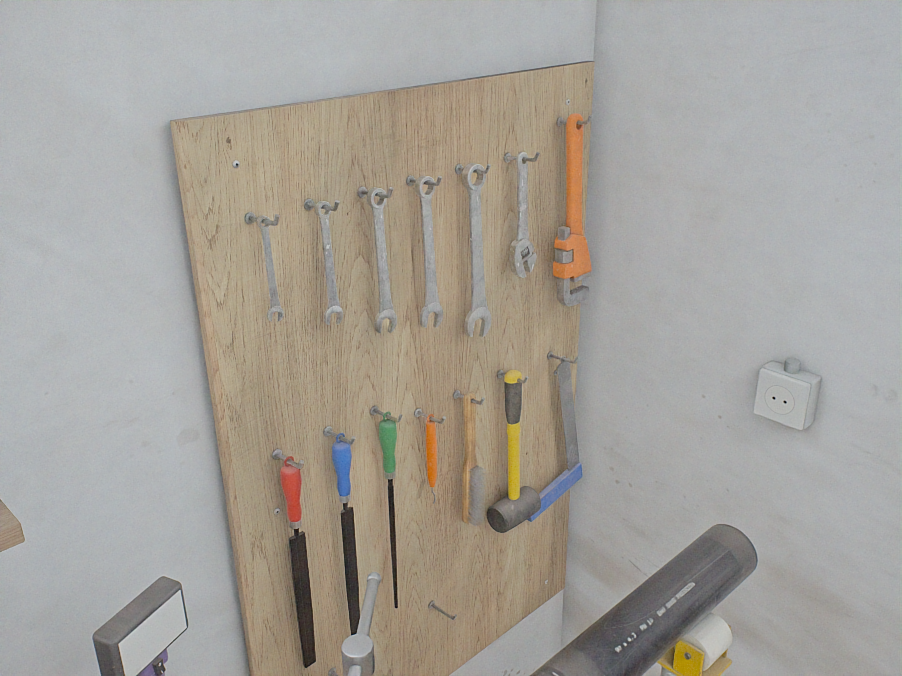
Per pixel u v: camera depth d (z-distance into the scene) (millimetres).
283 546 1283
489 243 1408
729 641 1251
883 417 1321
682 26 1370
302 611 1301
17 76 878
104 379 1040
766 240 1373
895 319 1264
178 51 985
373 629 1493
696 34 1356
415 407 1399
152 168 1004
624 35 1450
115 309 1023
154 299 1055
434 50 1250
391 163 1210
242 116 1026
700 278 1483
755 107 1322
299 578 1276
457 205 1328
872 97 1197
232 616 1300
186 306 1088
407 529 1478
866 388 1327
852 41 1195
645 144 1483
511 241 1446
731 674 1705
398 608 1526
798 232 1331
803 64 1251
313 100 1102
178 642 1242
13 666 1071
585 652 1098
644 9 1409
